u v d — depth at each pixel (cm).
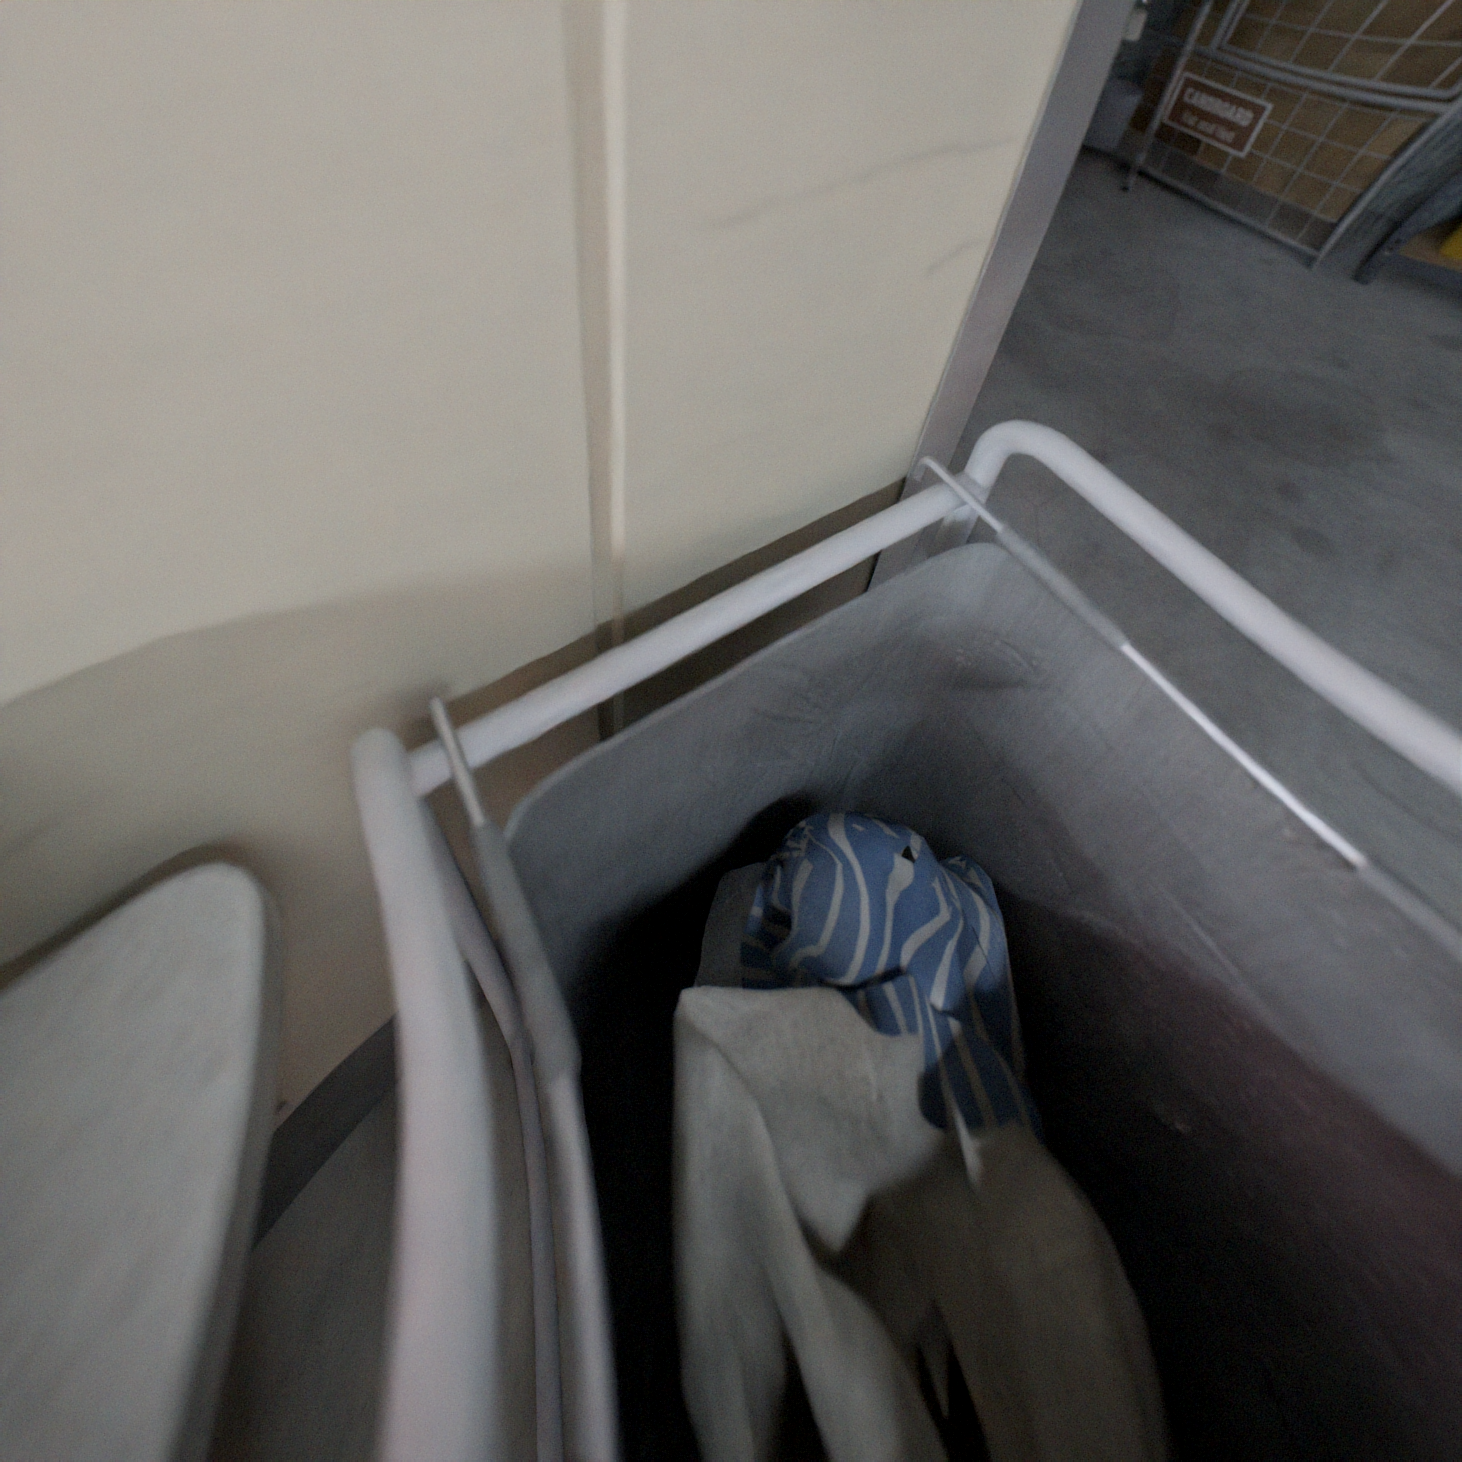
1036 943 59.7
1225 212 251.1
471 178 27.6
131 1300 32.2
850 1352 40.8
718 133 32.3
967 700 59.4
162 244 23.5
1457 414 185.6
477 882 67.5
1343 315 216.7
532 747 57.0
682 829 57.0
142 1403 31.3
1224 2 264.7
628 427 40.8
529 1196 73.1
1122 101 245.7
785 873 55.0
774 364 44.5
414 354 30.9
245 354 27.1
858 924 50.8
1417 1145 41.5
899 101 36.9
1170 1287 60.5
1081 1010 57.7
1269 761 118.4
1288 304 219.6
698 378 41.5
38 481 25.8
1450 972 37.0
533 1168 73.5
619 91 28.9
